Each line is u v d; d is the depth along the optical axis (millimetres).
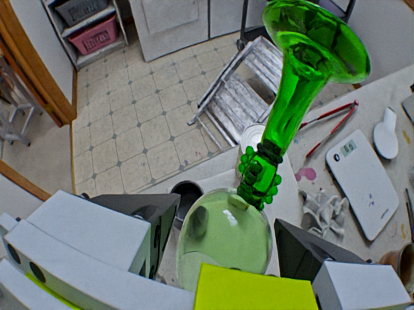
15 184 703
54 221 55
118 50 2003
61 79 1500
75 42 1696
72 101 1656
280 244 115
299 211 422
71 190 1407
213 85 1525
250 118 1397
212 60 1881
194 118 1562
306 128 503
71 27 1574
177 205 126
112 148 1539
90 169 1473
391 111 524
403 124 514
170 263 389
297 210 423
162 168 1468
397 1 954
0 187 591
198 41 1943
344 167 440
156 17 1528
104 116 1662
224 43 1981
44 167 1486
